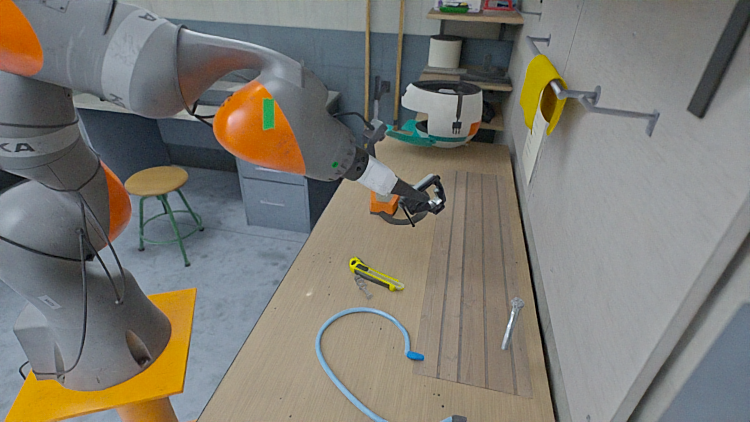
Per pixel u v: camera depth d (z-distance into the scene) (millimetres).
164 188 2075
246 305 2040
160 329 966
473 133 1599
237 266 2290
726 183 354
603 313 561
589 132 720
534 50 1017
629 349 478
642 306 462
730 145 356
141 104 534
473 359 850
